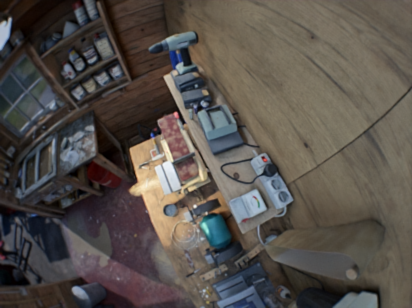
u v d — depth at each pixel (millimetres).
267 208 510
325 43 180
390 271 136
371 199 203
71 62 821
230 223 973
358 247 169
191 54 826
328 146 284
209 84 723
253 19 292
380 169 174
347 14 109
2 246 1083
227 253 713
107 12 665
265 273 822
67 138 1216
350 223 250
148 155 1147
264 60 349
